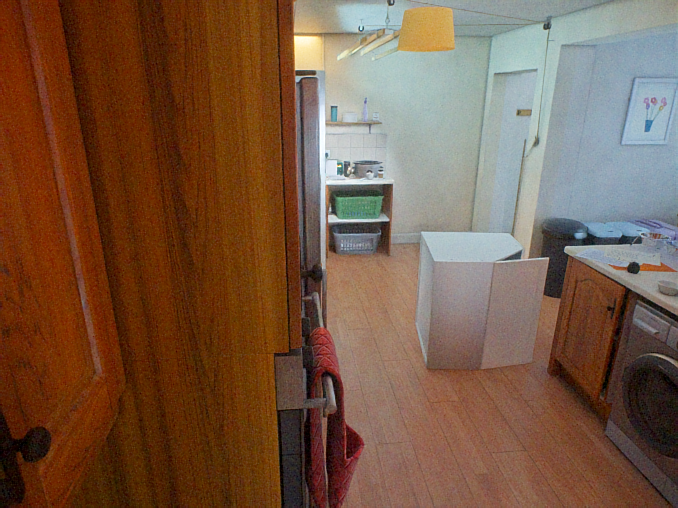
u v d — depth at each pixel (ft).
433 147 17.897
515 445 8.045
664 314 6.855
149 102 1.861
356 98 16.979
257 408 2.411
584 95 13.101
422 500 6.943
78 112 1.846
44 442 1.306
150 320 2.180
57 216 1.670
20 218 1.428
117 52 1.789
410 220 18.806
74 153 1.785
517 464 7.630
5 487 1.132
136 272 2.094
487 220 18.602
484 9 11.647
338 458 3.230
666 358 6.743
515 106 17.178
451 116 17.569
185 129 1.911
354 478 7.337
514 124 17.402
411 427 8.472
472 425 8.529
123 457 2.424
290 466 2.619
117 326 2.173
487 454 7.840
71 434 1.695
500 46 16.102
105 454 2.406
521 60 14.694
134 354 2.231
